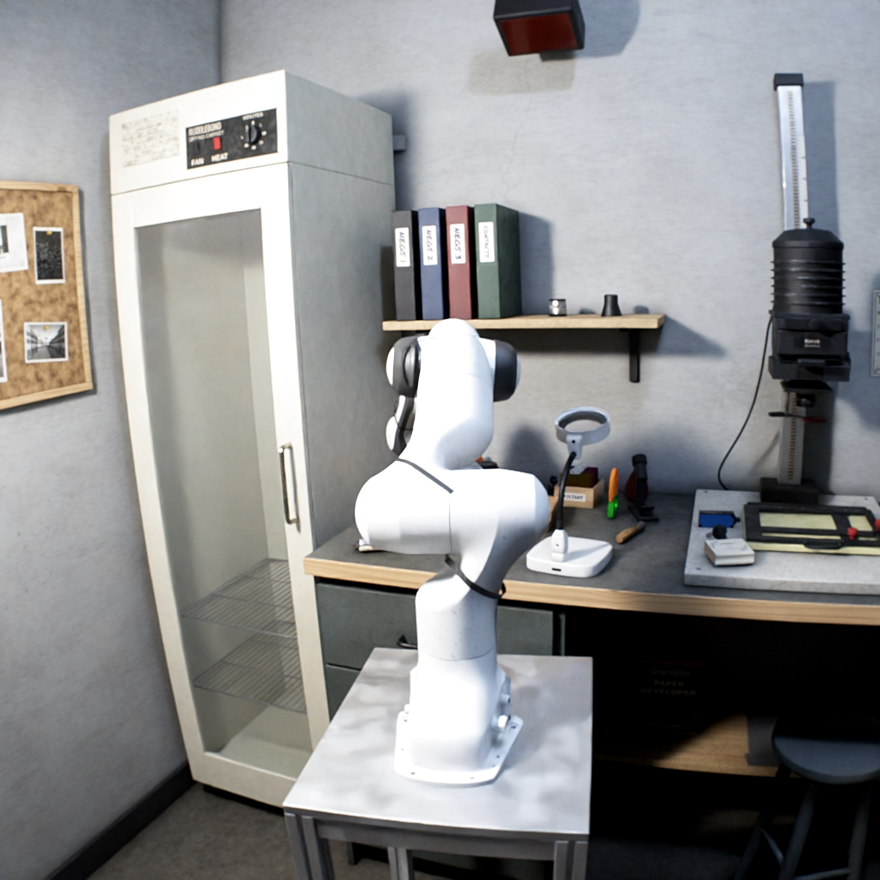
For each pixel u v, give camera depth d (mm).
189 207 1566
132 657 1868
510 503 926
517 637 1409
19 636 1508
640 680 1754
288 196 1475
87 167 1640
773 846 1411
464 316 1741
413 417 1471
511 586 1373
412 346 1168
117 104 1704
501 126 1829
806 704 1806
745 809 1842
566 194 1811
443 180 1917
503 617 1411
